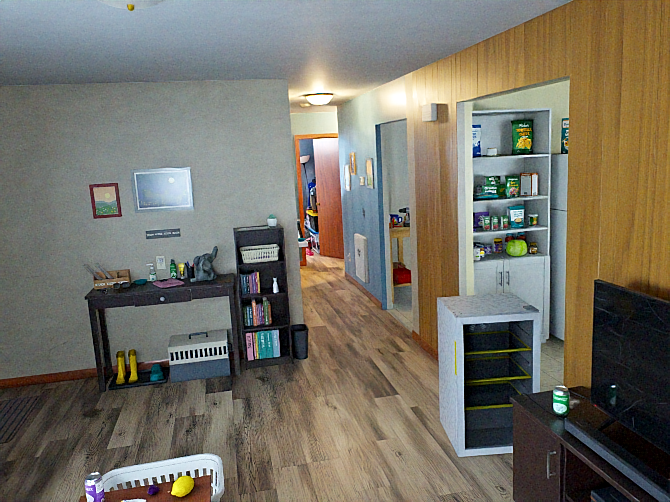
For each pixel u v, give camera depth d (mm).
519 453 2612
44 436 3743
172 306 4793
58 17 2410
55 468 3336
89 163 4471
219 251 4802
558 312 4954
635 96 2251
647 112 2197
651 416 2062
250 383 4438
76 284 4599
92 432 3763
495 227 4764
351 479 3062
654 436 2056
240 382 4469
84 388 4517
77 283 4599
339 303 6657
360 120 6502
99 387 4405
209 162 4665
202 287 4434
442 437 3454
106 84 4404
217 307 4877
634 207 2311
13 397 4413
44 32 2662
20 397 4406
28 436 3755
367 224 6604
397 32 3091
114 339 4735
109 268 4633
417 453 3288
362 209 6772
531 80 2969
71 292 4601
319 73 4502
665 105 2107
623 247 2395
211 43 3118
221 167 4692
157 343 4817
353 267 7529
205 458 2870
